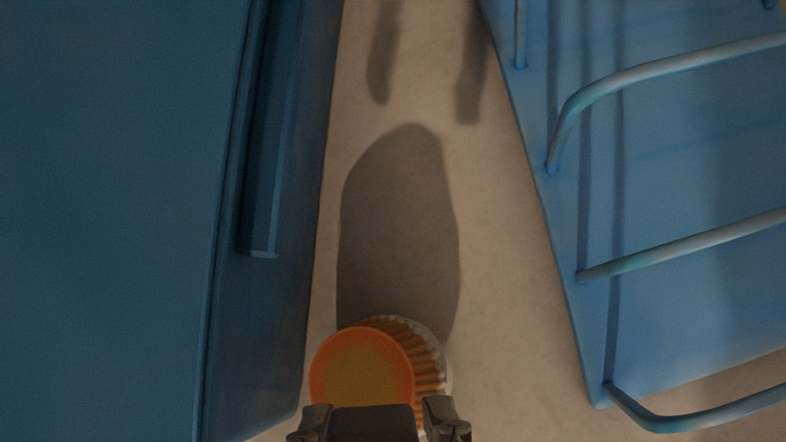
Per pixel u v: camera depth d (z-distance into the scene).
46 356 0.227
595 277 0.259
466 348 0.356
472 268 0.361
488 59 0.374
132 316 0.222
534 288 0.354
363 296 0.368
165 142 0.228
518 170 0.364
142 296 0.223
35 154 0.238
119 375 0.221
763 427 0.323
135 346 0.221
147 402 0.218
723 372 0.331
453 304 0.360
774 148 0.324
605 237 0.334
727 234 0.199
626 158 0.337
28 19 0.248
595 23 0.348
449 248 0.364
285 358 0.333
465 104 0.373
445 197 0.368
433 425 0.246
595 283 0.332
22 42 0.247
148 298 0.222
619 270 0.219
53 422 0.223
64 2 0.245
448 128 0.373
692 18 0.339
